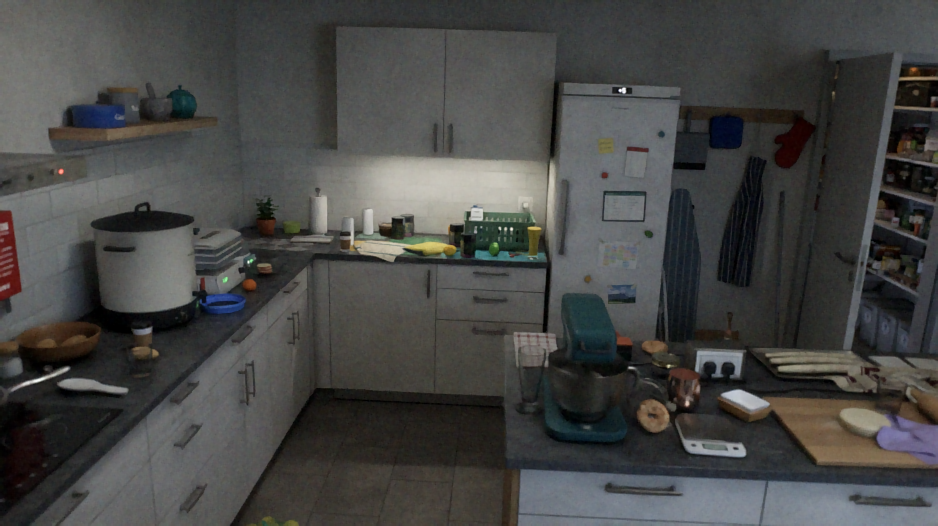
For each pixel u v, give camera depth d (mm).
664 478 1809
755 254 4310
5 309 2266
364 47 3805
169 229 2505
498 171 4292
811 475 1763
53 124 2486
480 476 3380
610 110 3546
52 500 1570
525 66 3794
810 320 4147
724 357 2278
